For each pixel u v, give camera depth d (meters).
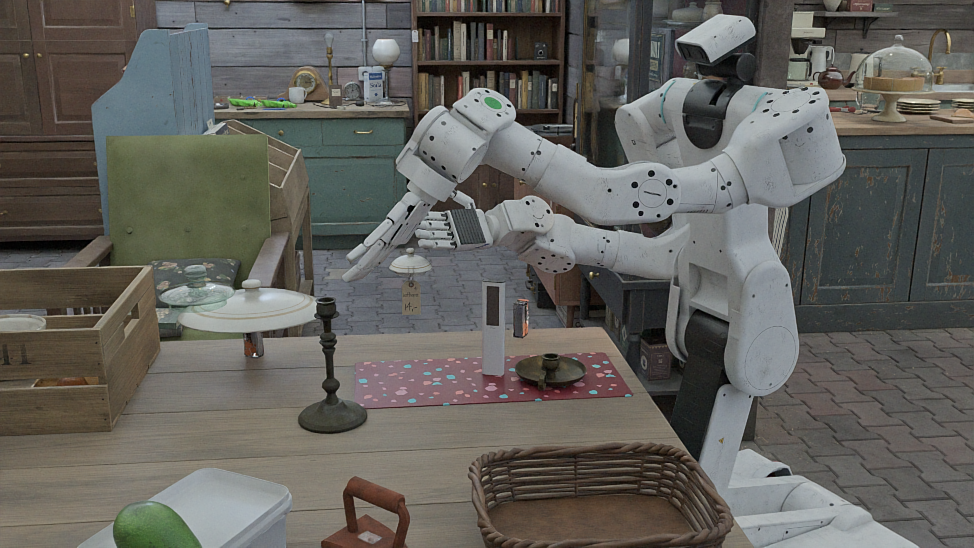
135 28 5.160
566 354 1.812
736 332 1.731
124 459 1.397
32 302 1.767
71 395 1.462
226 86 5.799
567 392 1.638
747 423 3.188
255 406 1.580
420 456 1.411
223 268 3.303
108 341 1.482
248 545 1.060
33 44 5.123
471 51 5.661
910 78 4.140
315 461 1.394
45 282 1.759
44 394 1.456
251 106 5.434
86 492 1.304
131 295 1.625
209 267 3.280
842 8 6.031
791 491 2.156
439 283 4.955
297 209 3.839
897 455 3.114
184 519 1.104
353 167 5.444
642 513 1.243
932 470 3.016
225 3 5.639
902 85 4.052
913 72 6.173
